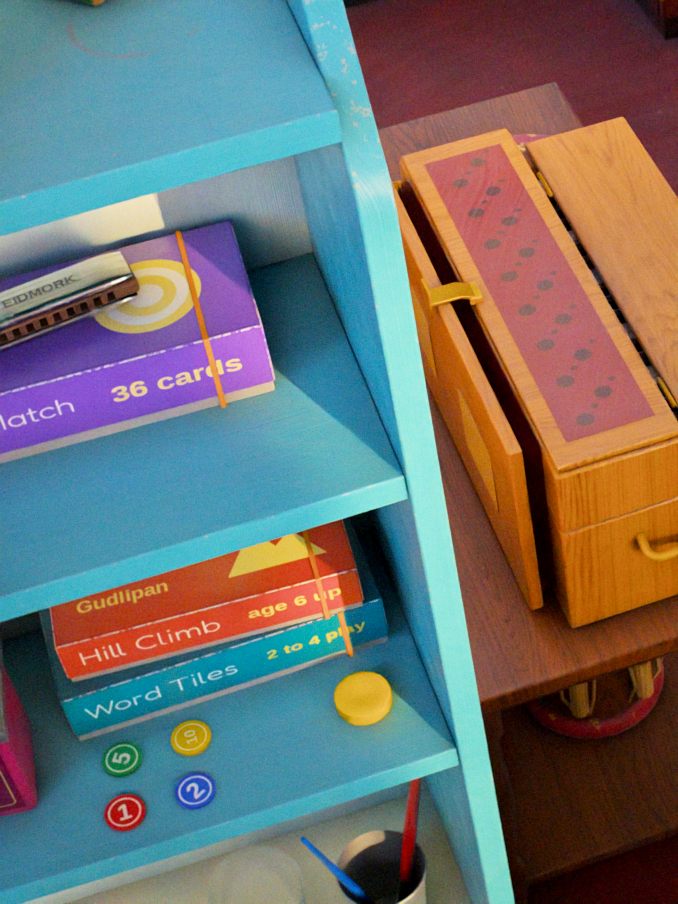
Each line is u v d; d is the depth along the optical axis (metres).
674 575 1.783
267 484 0.960
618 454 1.651
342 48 0.824
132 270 1.017
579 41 3.409
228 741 1.140
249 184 1.051
